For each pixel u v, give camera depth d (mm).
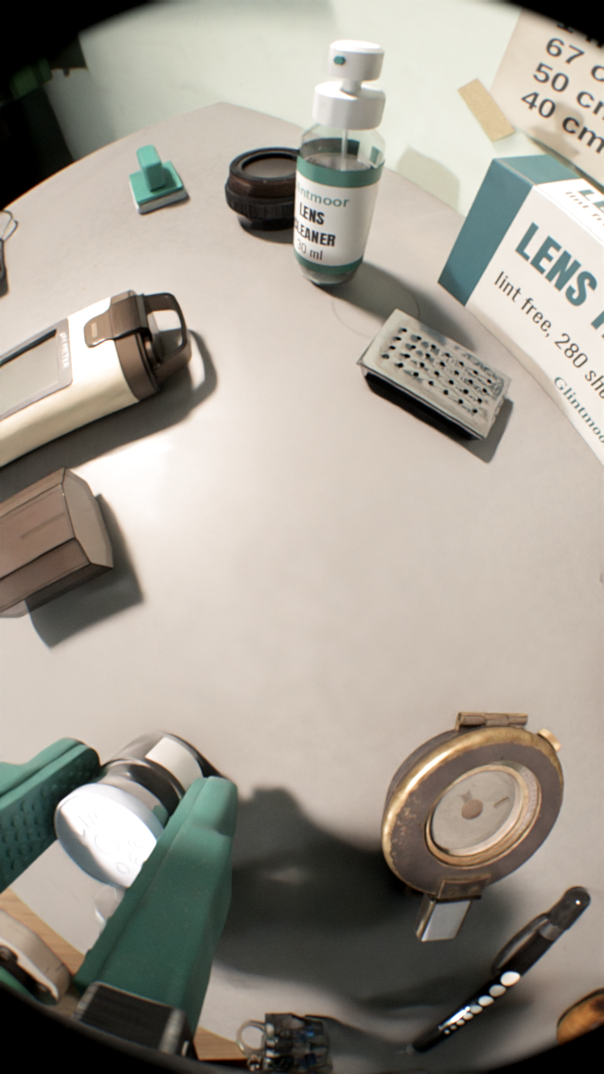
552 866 112
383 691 121
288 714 118
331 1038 84
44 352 107
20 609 101
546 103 77
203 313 139
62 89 246
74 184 153
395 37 82
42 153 555
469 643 126
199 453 129
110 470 126
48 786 64
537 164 86
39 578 95
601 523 139
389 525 131
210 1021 82
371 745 118
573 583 133
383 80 113
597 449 141
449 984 96
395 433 136
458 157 135
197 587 122
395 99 122
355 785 115
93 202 150
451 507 133
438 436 138
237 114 176
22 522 94
